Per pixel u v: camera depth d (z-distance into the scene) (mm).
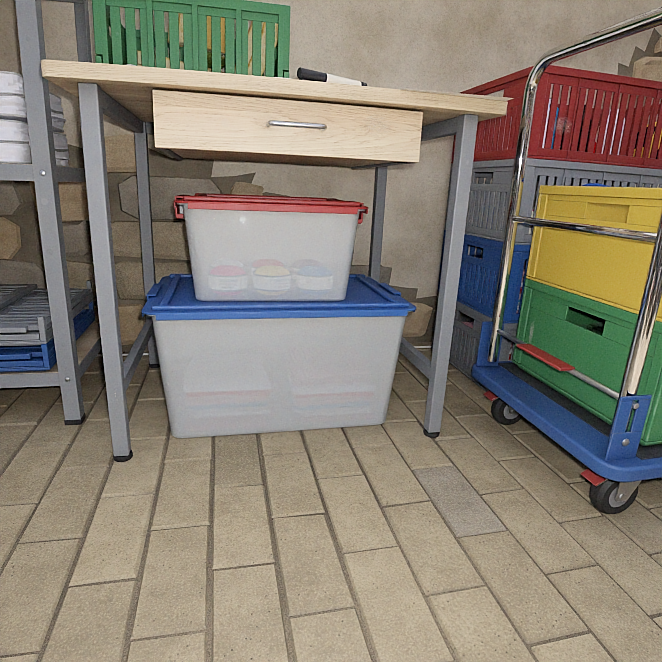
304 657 558
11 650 543
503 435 1108
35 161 893
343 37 1381
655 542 771
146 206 1272
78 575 658
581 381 926
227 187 1448
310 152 840
